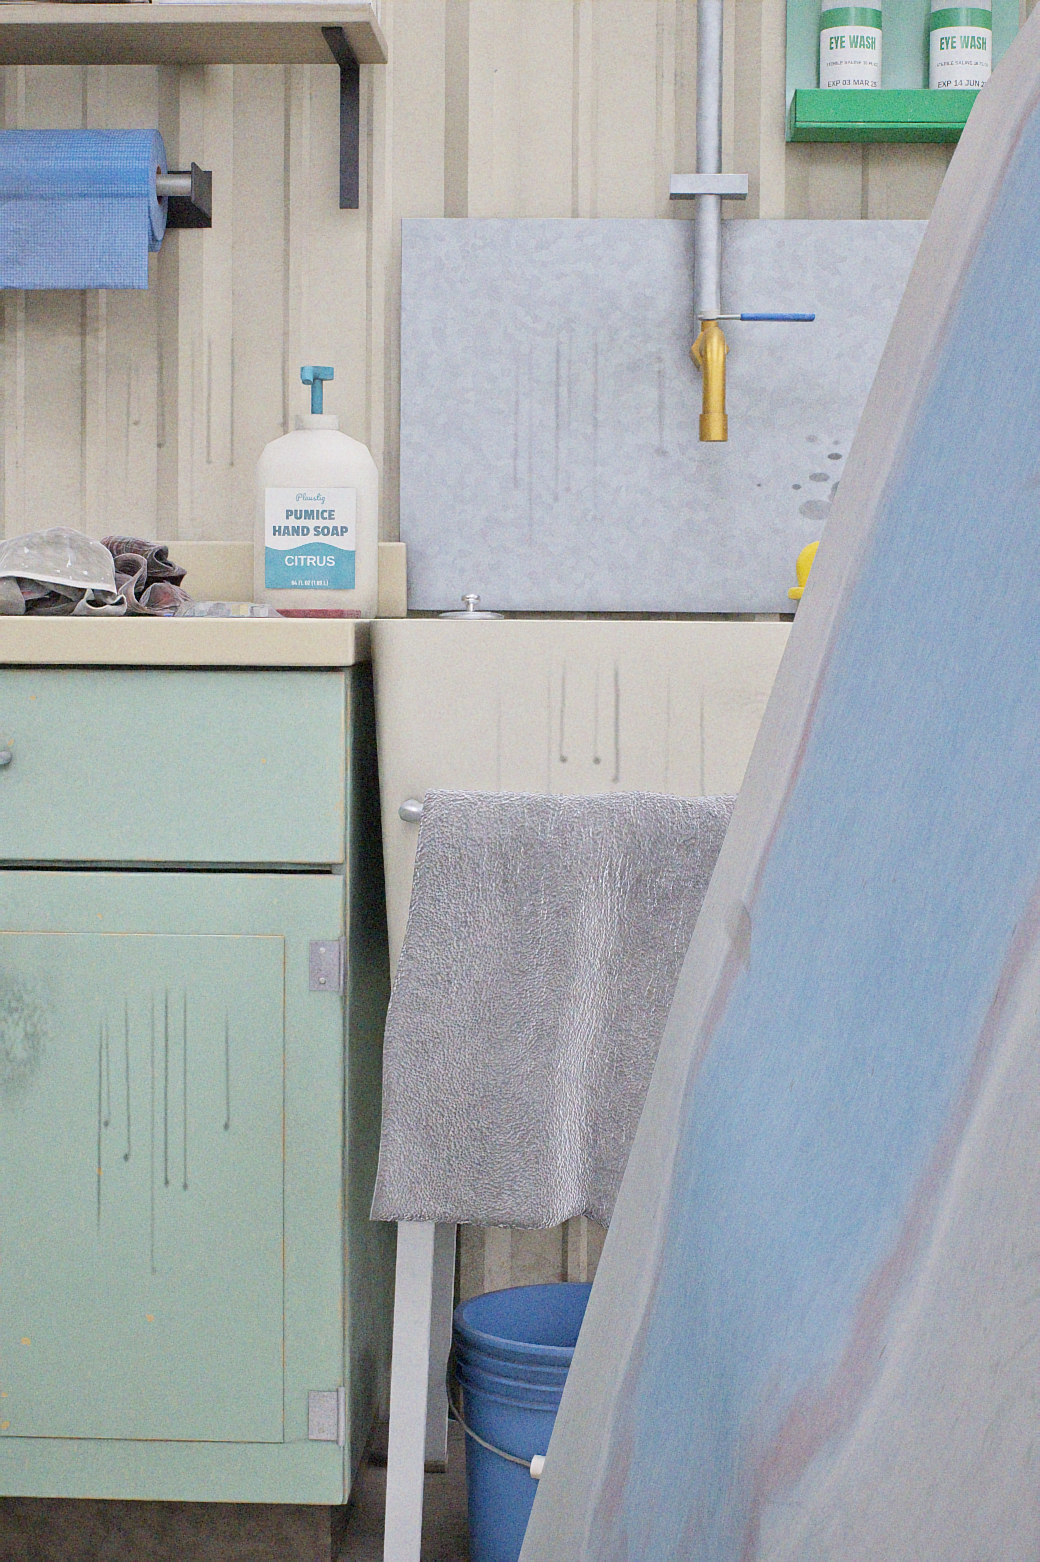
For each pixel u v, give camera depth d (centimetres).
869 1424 42.5
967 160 87.8
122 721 228.3
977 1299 39.5
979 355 68.9
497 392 281.5
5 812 229.2
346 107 280.5
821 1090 58.2
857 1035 56.0
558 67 282.3
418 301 281.3
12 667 230.3
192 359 283.1
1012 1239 38.6
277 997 228.9
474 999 220.8
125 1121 230.1
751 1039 70.4
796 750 81.6
